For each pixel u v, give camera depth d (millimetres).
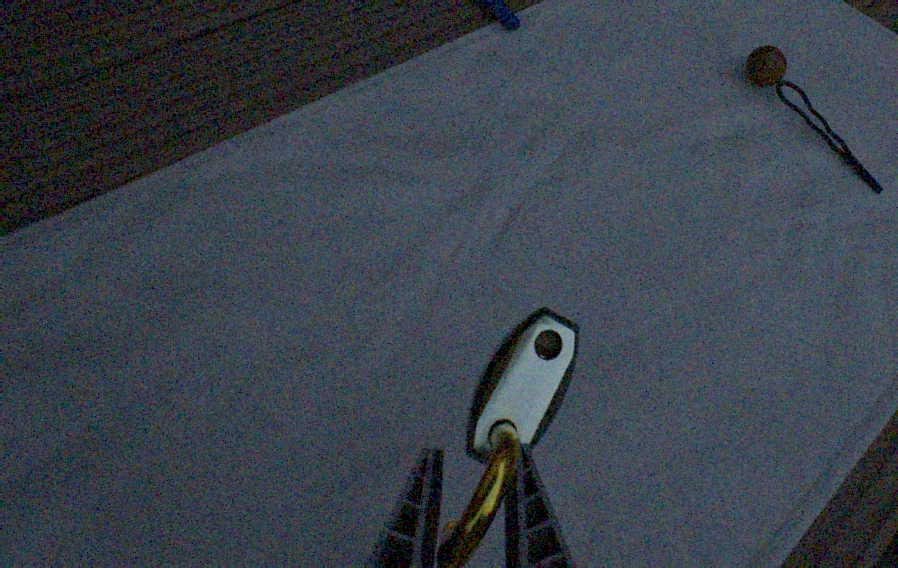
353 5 443
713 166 390
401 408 281
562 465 274
